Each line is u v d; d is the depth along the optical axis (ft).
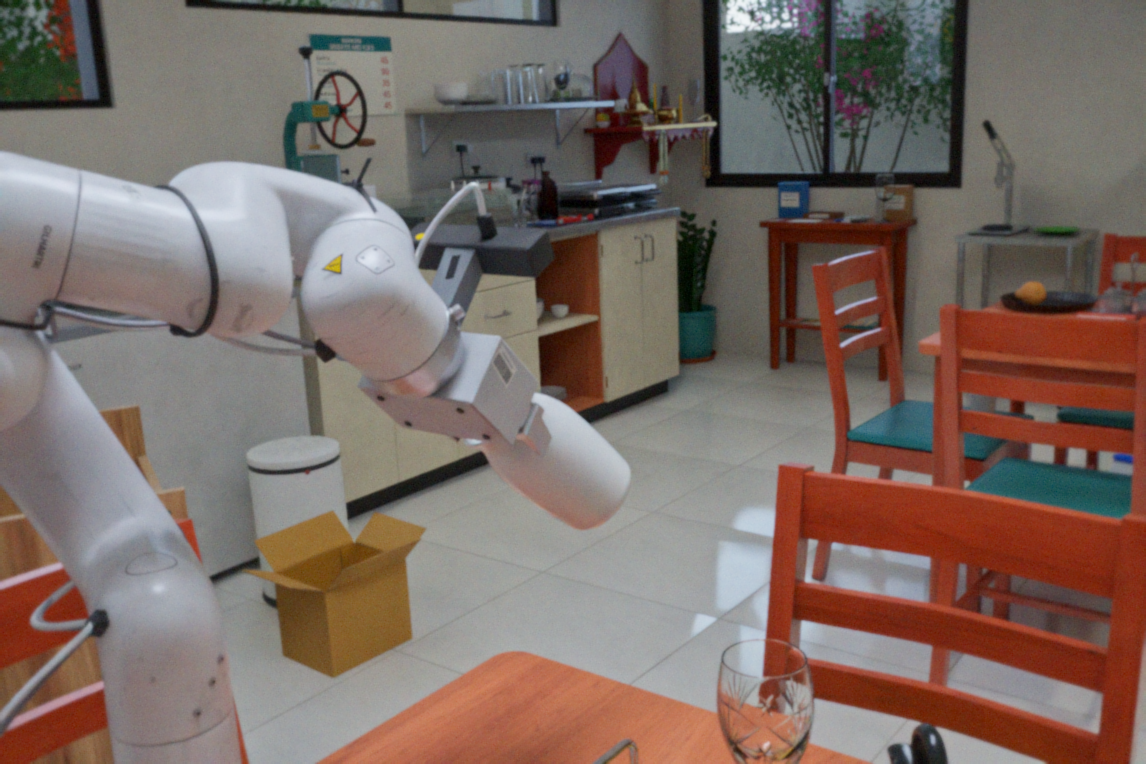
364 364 2.519
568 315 15.988
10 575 5.058
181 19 12.306
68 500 2.594
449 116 15.762
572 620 9.938
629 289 16.305
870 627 4.290
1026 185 16.802
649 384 17.011
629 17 18.899
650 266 16.678
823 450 14.484
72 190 2.121
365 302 2.386
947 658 8.258
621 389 16.425
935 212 17.709
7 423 2.137
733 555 11.219
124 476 2.666
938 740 2.369
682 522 12.179
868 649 9.171
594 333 15.993
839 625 4.352
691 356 19.751
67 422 2.570
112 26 11.687
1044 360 8.331
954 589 8.205
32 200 2.071
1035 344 7.268
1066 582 3.866
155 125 12.198
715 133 19.876
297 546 9.628
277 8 13.366
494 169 16.630
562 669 3.904
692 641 9.446
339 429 12.176
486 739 3.486
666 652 9.273
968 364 8.825
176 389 10.401
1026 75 16.475
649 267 16.660
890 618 4.241
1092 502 7.990
